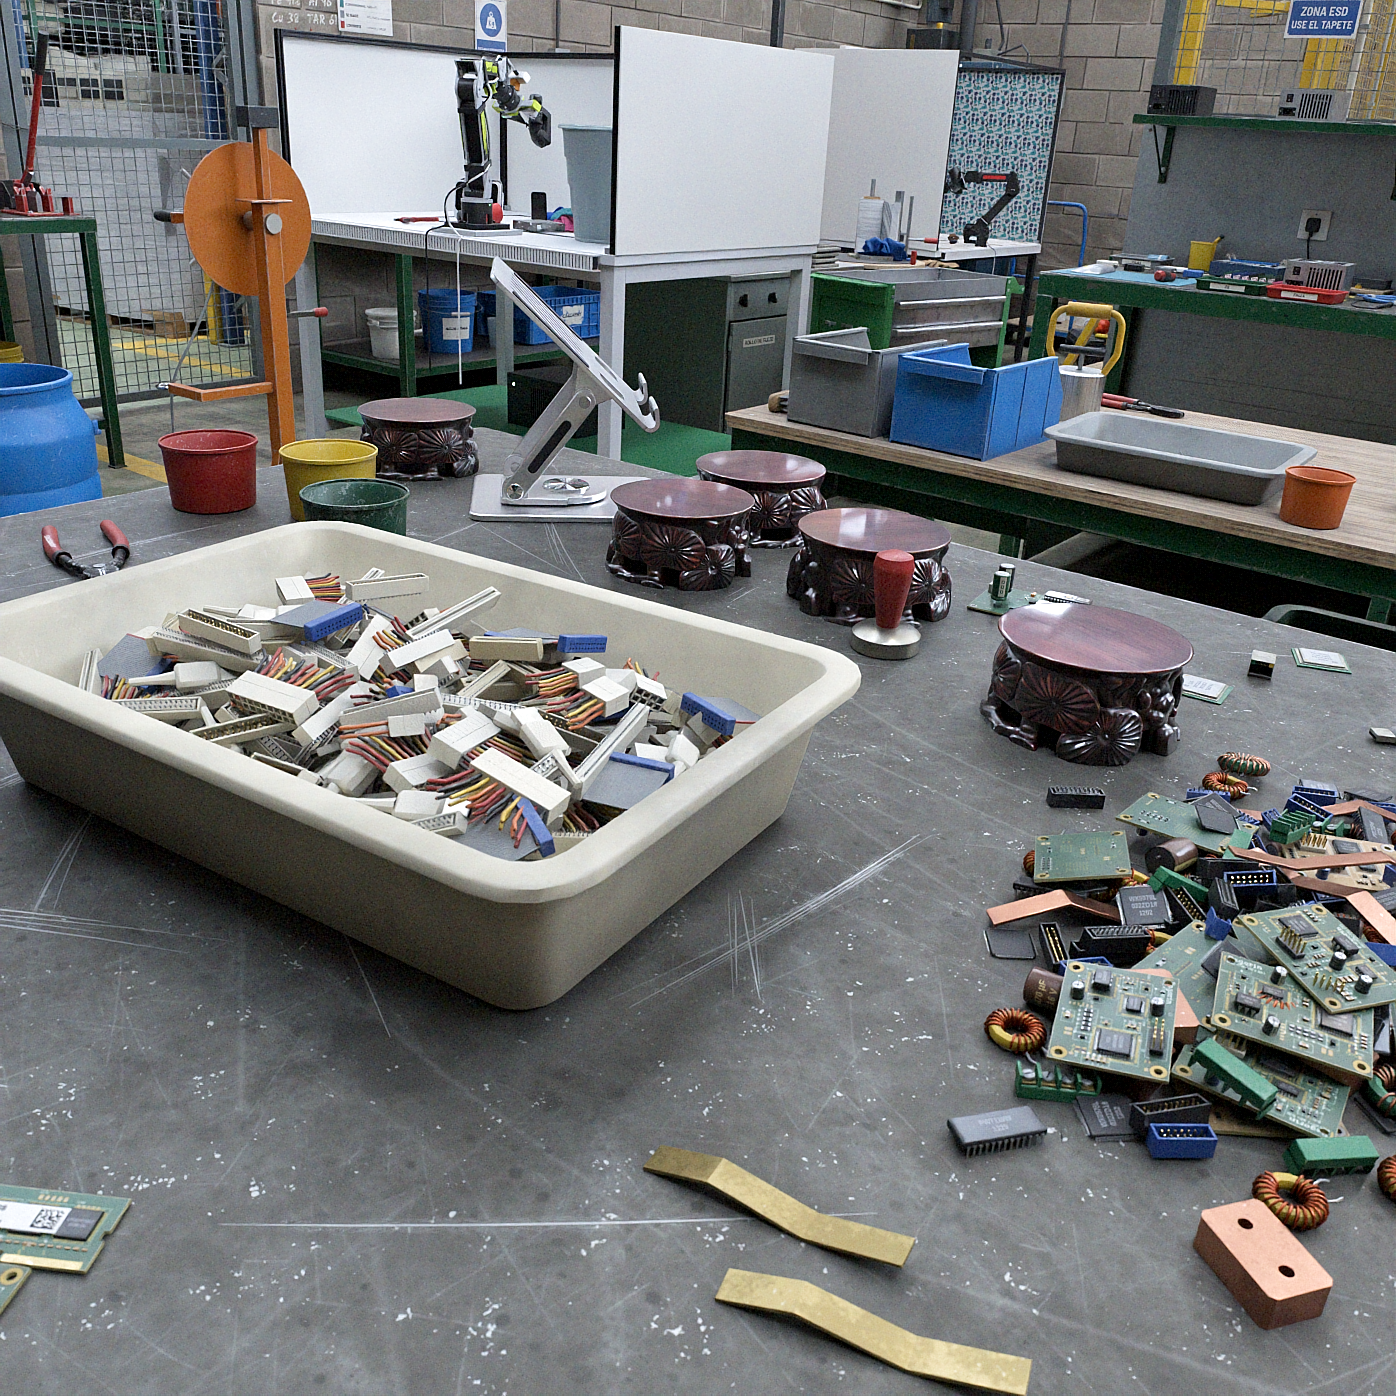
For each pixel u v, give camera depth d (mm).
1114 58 8442
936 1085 500
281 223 3262
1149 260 3944
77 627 711
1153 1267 422
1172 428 1817
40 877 600
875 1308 402
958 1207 442
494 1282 404
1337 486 1497
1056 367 1857
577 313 6487
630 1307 398
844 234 7007
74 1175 435
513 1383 372
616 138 3307
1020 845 675
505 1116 472
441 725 627
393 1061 496
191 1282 398
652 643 729
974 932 598
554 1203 435
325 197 4319
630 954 569
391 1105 474
